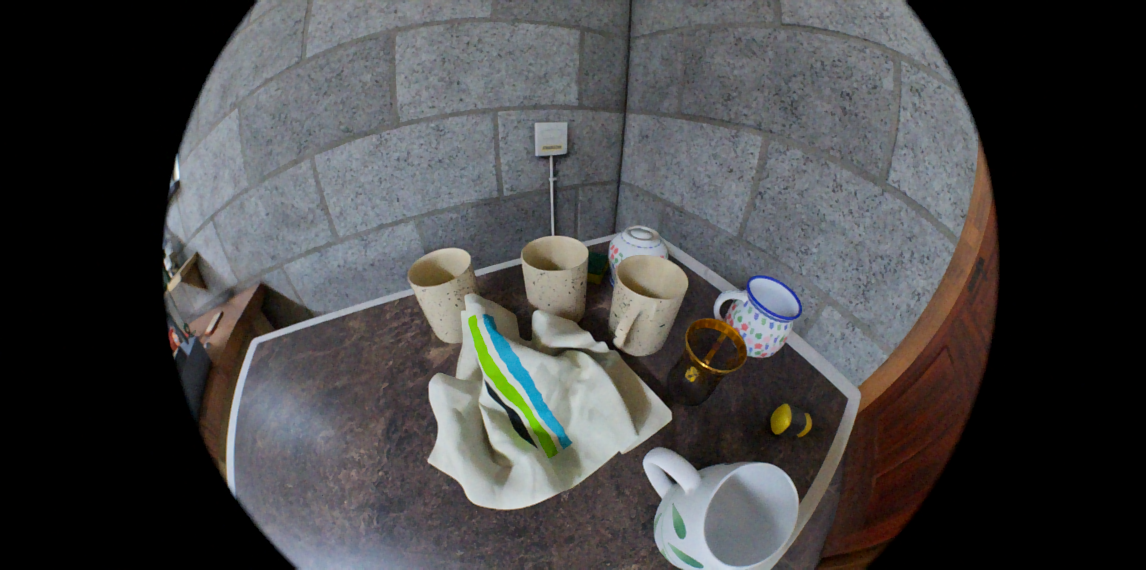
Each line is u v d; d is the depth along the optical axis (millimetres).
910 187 116
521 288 385
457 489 142
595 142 640
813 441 153
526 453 160
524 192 622
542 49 432
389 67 296
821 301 305
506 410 195
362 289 498
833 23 106
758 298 295
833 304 283
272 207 256
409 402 207
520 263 444
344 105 281
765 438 177
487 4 310
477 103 442
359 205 408
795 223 329
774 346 227
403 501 115
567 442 193
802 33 168
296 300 377
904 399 299
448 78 378
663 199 615
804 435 164
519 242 692
